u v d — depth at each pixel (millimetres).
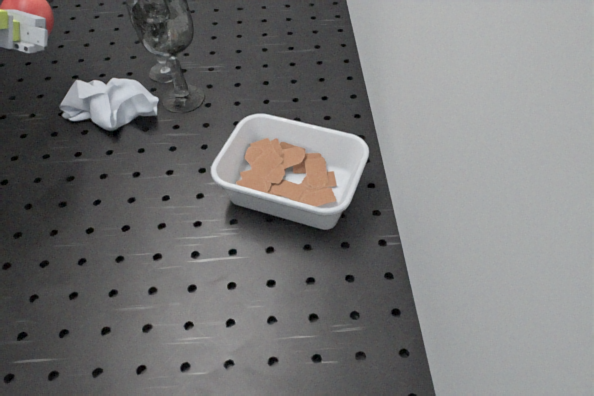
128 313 619
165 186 749
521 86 306
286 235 686
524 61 300
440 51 458
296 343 588
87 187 753
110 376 570
